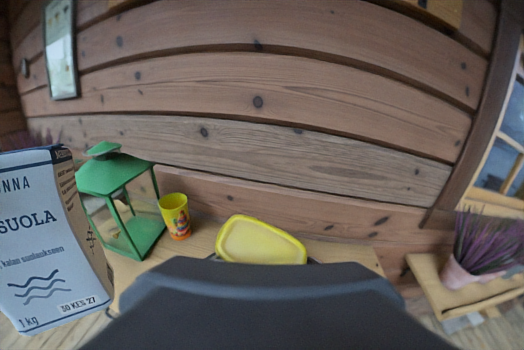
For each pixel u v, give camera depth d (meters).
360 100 0.304
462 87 0.234
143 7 0.242
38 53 0.280
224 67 0.309
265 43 0.279
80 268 0.075
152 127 0.392
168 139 0.402
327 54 0.276
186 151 0.412
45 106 0.402
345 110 0.319
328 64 0.286
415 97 0.276
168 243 0.389
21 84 0.352
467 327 0.598
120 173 0.260
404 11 0.205
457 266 0.302
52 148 0.063
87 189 0.212
